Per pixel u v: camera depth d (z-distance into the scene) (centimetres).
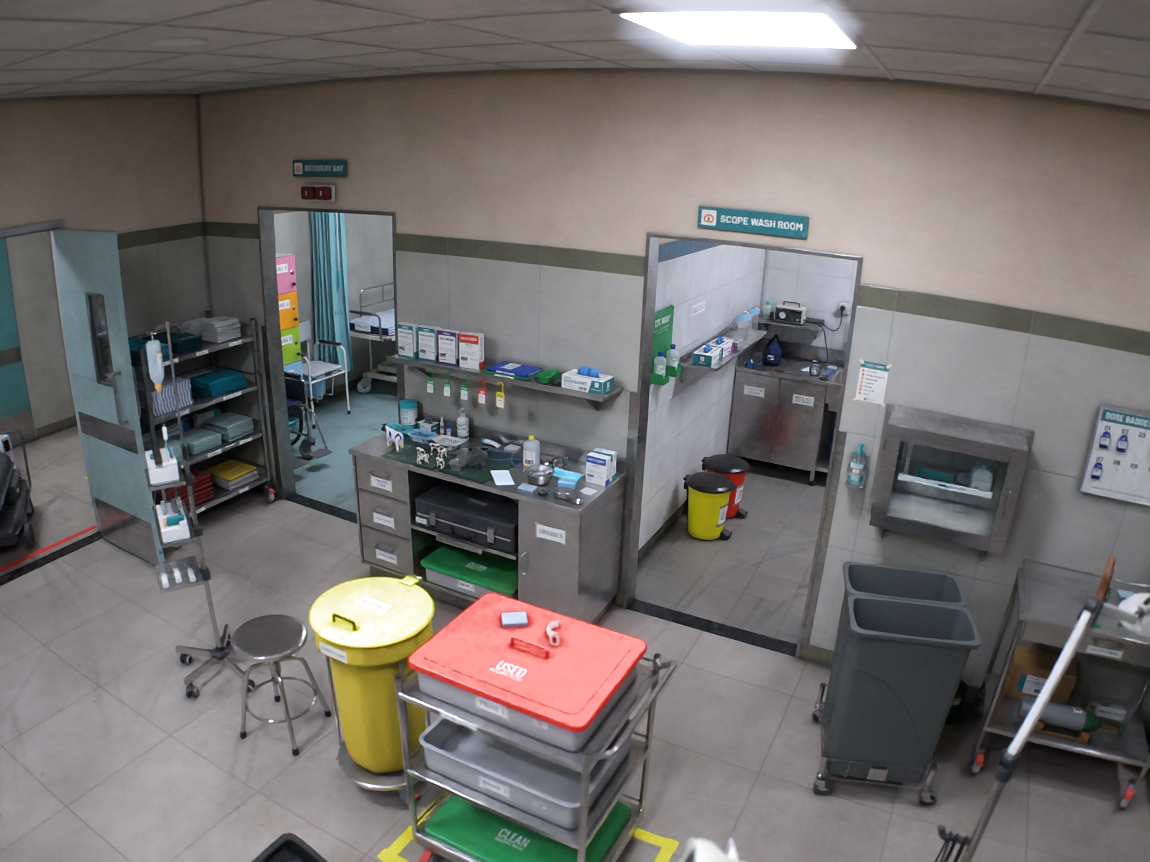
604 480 405.5
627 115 365.7
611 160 376.5
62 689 346.0
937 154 309.4
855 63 272.6
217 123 489.4
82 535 493.6
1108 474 311.9
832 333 641.7
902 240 327.3
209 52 273.2
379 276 821.0
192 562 360.9
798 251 348.8
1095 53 174.6
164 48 252.0
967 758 335.1
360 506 454.0
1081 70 205.4
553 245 405.0
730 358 513.9
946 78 280.9
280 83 446.3
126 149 451.9
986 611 357.0
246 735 334.5
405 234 444.7
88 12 168.4
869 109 316.2
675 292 469.0
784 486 625.7
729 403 629.8
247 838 278.9
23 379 628.5
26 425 638.9
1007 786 316.1
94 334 427.7
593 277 399.7
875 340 345.4
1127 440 304.1
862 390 354.8
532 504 392.8
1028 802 305.7
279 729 340.8
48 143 401.7
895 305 336.7
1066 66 202.3
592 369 400.8
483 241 422.6
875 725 299.7
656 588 475.5
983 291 317.8
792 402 612.2
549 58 327.8
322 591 453.9
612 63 336.3
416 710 296.2
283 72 377.1
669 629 434.9
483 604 274.3
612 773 258.0
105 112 430.9
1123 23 135.9
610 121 370.5
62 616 403.9
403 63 352.3
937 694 288.2
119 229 462.0
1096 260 291.8
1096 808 297.7
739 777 328.0
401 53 311.1
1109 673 335.5
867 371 351.1
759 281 645.3
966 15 160.1
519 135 394.3
